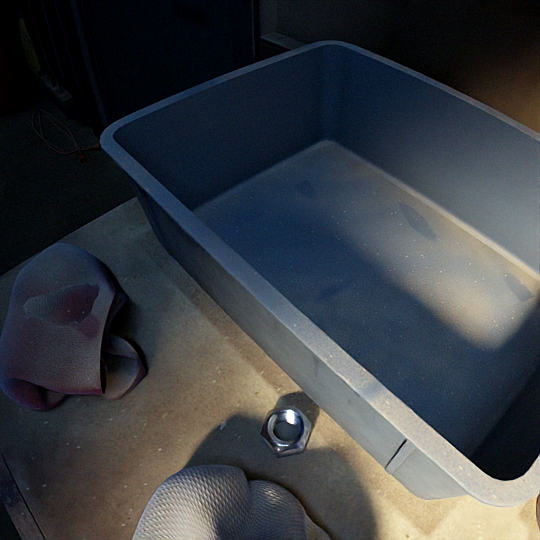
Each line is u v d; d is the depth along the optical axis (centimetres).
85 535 25.7
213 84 38.8
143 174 30.2
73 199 175.9
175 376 34.2
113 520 26.6
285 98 45.9
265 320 28.5
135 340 36.2
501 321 37.0
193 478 23.6
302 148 52.2
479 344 35.6
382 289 39.4
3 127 219.2
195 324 37.4
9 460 28.6
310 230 44.1
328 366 21.0
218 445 30.6
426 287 39.5
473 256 42.0
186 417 32.0
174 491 22.8
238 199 47.0
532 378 32.5
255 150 47.1
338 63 46.8
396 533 26.4
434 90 39.7
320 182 48.9
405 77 41.4
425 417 31.6
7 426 30.5
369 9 55.8
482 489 16.8
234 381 34.0
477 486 16.9
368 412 23.6
